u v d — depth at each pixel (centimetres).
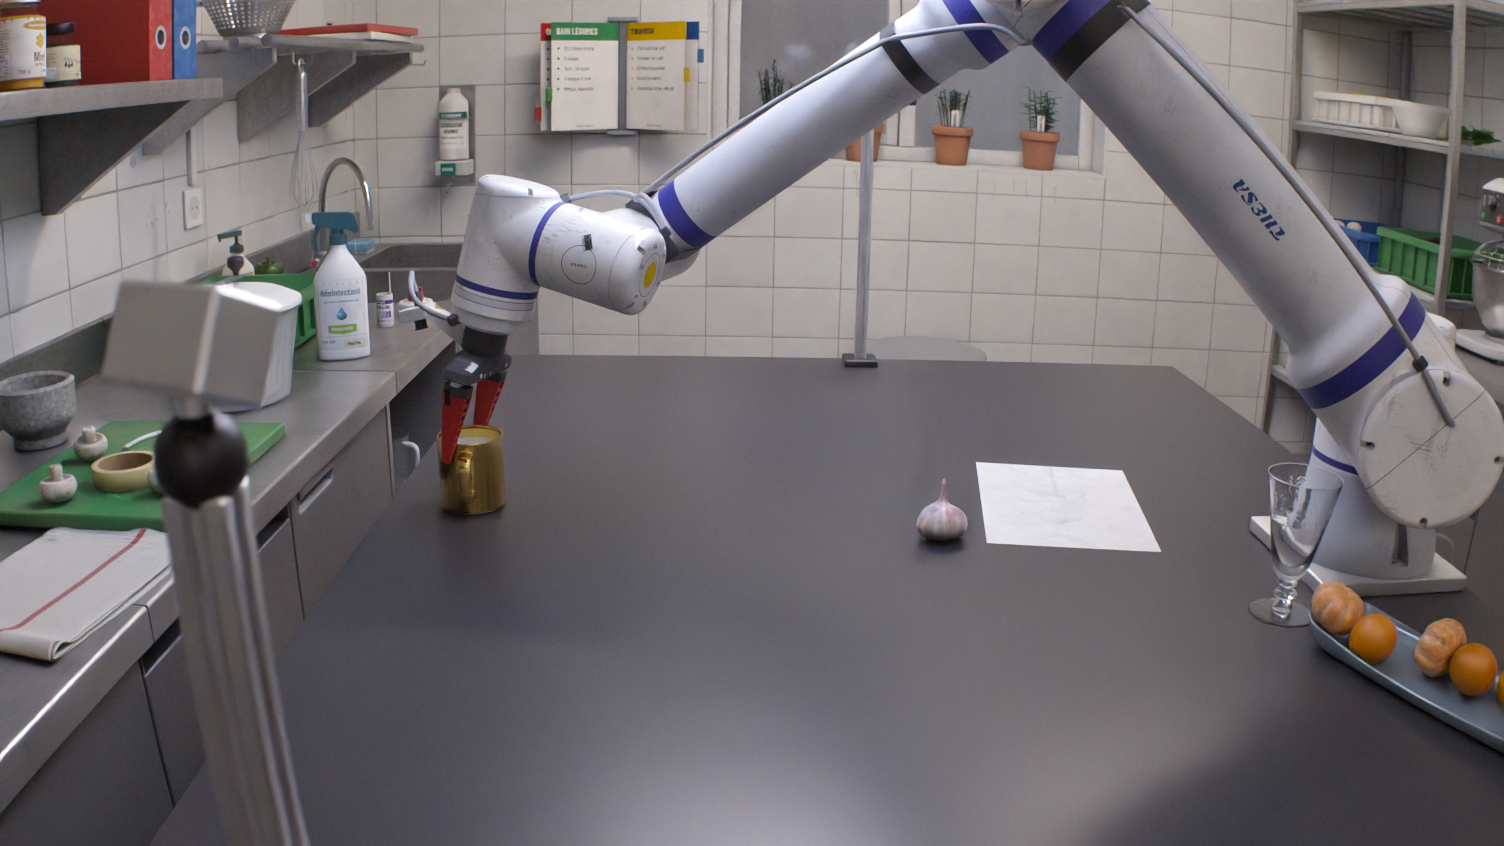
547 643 108.5
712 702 98.9
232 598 29.5
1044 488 151.8
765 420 180.0
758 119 131.7
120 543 119.5
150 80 149.2
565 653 106.7
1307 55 330.4
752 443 168.8
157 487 127.6
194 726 120.3
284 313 181.9
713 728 94.8
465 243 131.9
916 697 99.9
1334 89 333.3
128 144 168.6
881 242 350.2
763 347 359.8
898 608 117.2
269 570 145.4
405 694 98.0
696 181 134.3
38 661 93.3
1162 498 148.4
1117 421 182.7
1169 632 111.0
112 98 137.5
